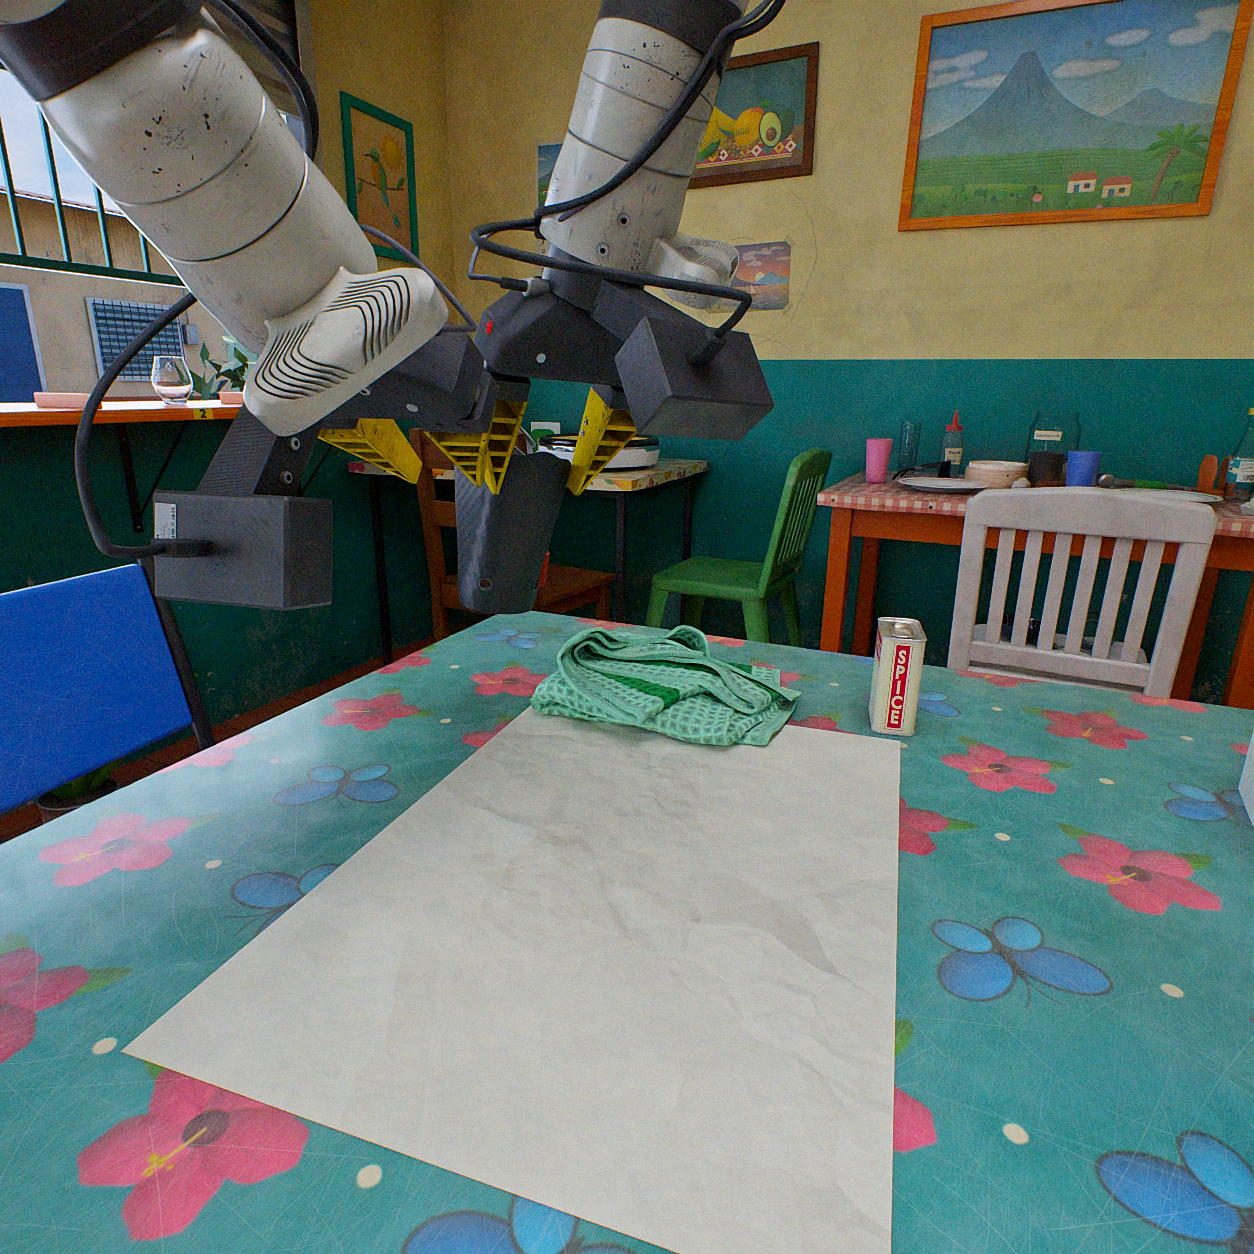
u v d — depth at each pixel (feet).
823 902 1.367
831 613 7.047
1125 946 1.269
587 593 7.748
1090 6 6.919
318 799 1.684
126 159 0.853
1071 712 2.189
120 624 2.749
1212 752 1.957
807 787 1.759
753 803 1.688
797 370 8.768
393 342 1.048
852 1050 1.062
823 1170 0.899
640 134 1.280
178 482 7.178
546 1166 0.900
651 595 8.272
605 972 1.198
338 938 1.263
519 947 1.248
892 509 6.482
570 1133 0.940
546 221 1.419
